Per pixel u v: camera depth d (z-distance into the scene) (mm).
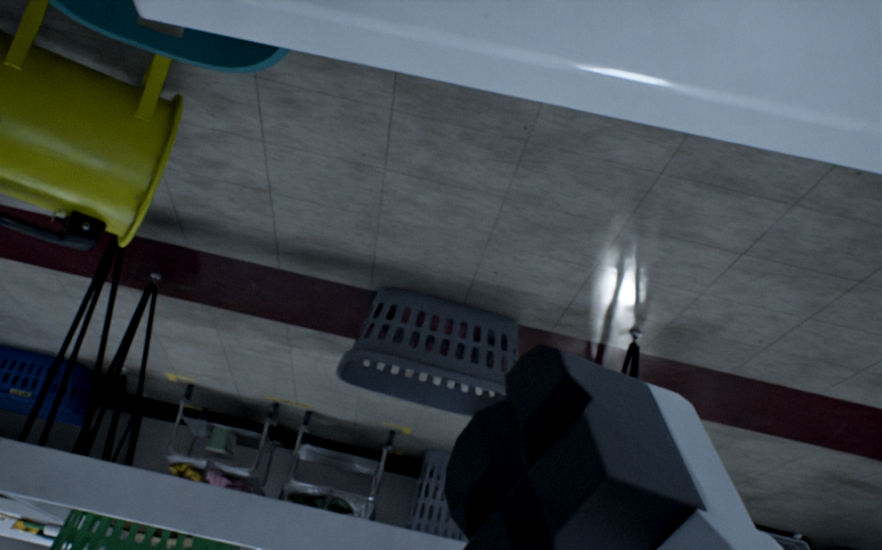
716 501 79
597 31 362
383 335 3628
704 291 2891
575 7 361
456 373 3258
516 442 88
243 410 5746
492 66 373
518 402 87
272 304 3825
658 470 78
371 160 2561
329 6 365
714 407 3884
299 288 3590
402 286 3357
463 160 2461
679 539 77
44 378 5408
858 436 3850
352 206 2845
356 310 3686
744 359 3334
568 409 82
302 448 5853
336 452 5422
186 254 3502
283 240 3194
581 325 3352
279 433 5877
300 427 5351
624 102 377
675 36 361
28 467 2888
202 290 3842
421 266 3158
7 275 4195
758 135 379
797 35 359
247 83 2331
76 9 1721
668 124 385
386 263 3195
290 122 2462
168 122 2181
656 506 76
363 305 3618
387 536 2924
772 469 4561
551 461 80
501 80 381
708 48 361
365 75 2195
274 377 4877
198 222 3200
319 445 6012
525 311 3338
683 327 3181
